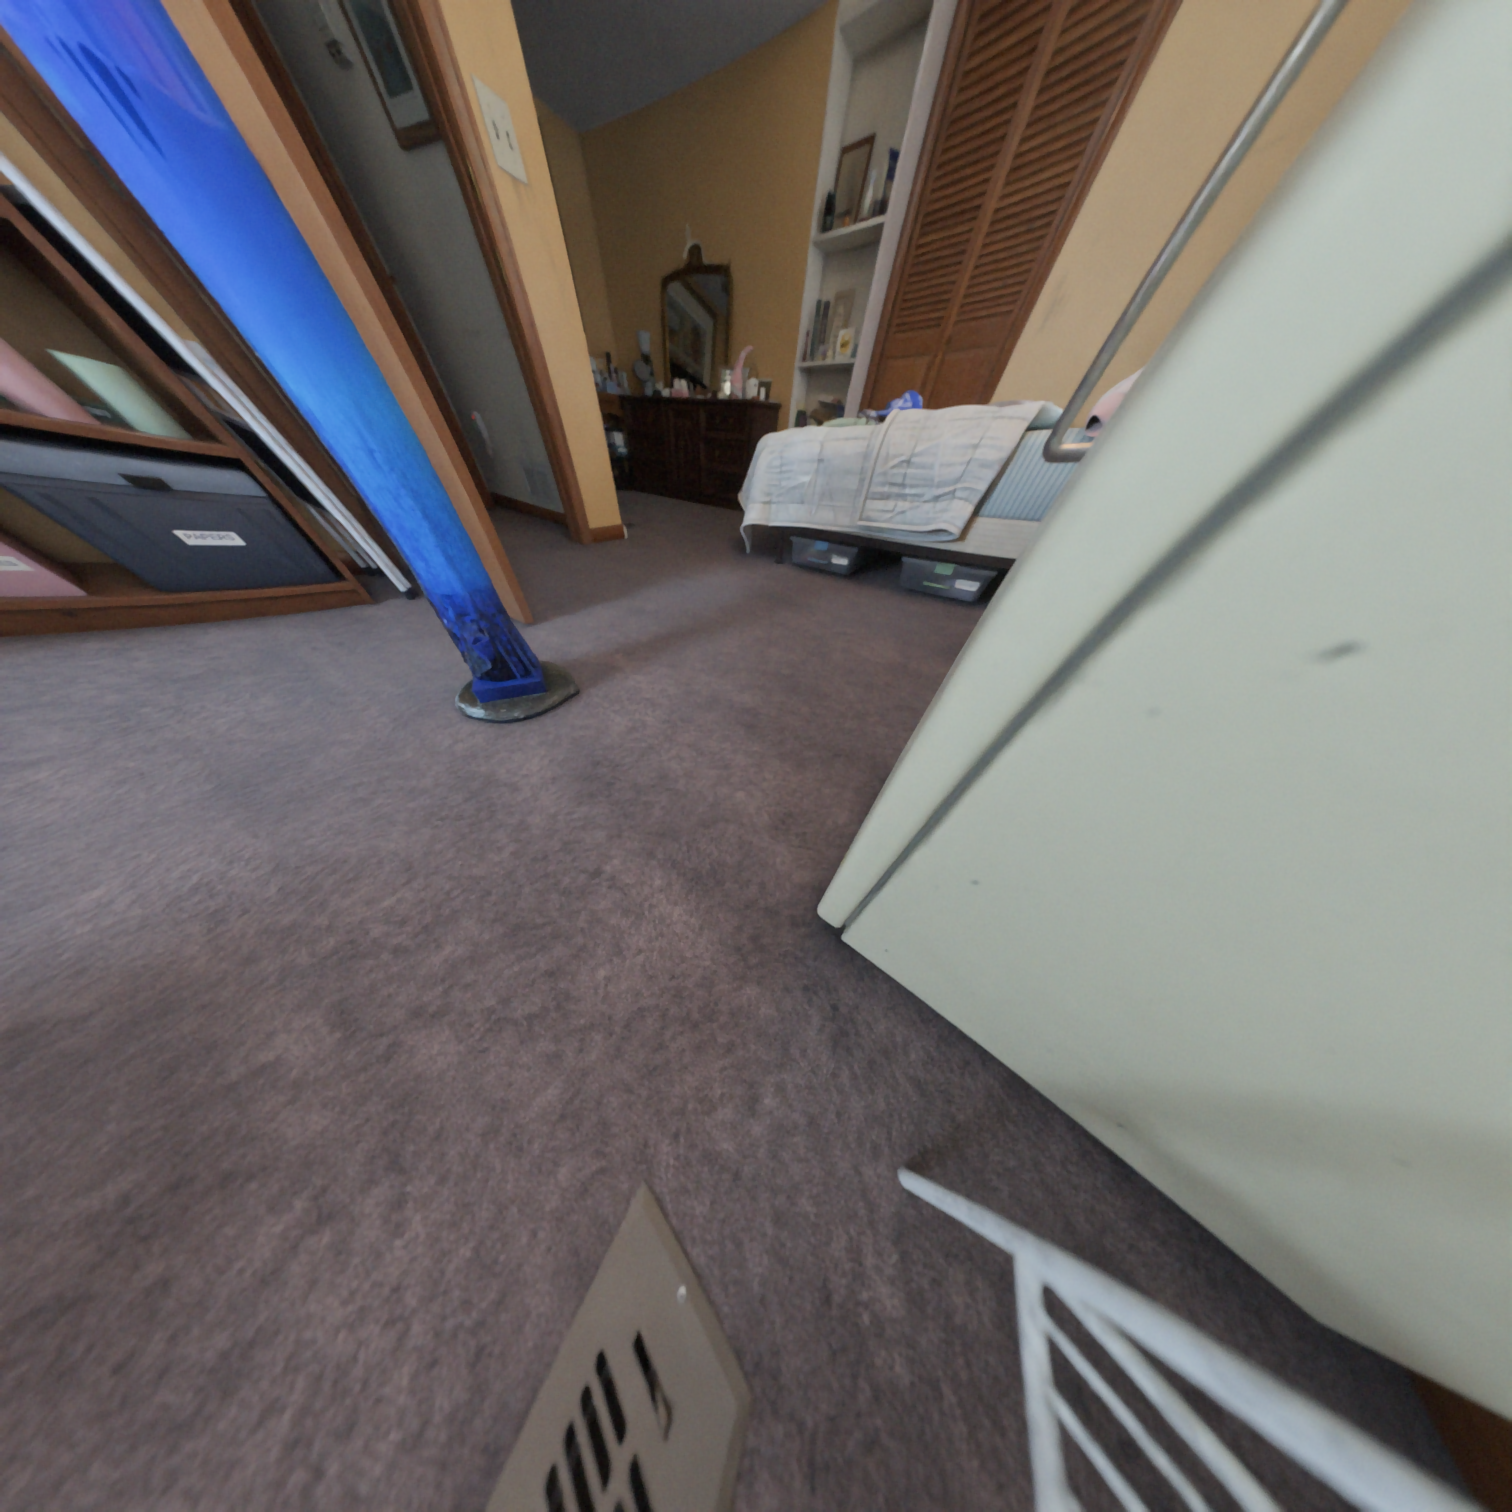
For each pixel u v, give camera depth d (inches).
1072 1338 13.39
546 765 30.70
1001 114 92.44
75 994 19.26
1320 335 4.64
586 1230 13.78
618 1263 13.27
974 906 12.12
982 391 107.96
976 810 9.98
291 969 19.43
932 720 9.41
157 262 45.96
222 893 22.29
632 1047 17.08
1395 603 5.20
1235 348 4.83
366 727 33.41
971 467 53.21
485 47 57.23
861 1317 13.05
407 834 25.19
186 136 18.18
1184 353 5.04
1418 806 6.04
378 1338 12.89
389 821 25.94
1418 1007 7.45
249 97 28.51
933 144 97.21
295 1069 16.84
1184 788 7.14
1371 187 4.33
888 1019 18.33
